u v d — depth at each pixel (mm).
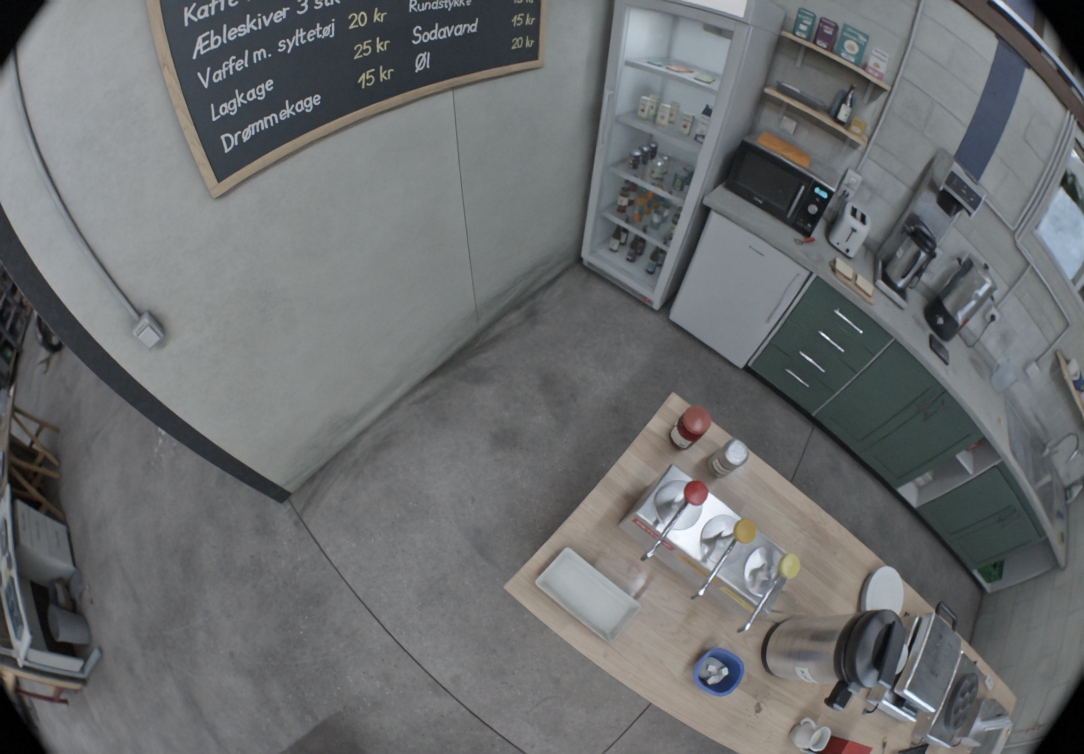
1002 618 779
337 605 1378
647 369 2123
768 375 1954
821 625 500
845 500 1694
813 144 1415
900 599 608
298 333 1206
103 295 520
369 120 918
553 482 1762
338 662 1231
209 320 874
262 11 434
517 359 2125
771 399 2046
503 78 1158
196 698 913
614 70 1387
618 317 2321
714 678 577
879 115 1035
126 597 1088
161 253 634
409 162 1140
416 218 1333
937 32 462
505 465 1798
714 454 856
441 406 1951
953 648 405
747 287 1737
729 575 599
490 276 1944
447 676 1260
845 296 1321
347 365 1509
